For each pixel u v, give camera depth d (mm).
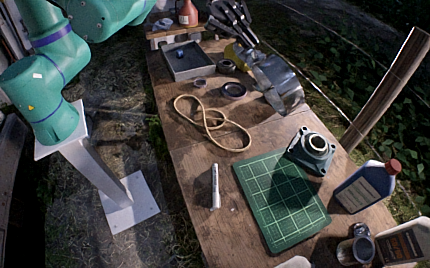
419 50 394
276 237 463
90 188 1333
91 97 2010
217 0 346
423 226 294
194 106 768
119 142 1638
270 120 740
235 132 694
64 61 528
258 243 455
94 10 245
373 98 603
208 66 875
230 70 899
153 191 1376
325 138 639
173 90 826
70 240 1053
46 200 1162
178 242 1153
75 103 707
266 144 666
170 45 1013
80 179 1370
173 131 682
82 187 1328
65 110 578
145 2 353
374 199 400
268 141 675
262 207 519
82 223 1148
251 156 632
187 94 800
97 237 1104
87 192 1308
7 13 1201
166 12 1543
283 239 459
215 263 419
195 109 757
